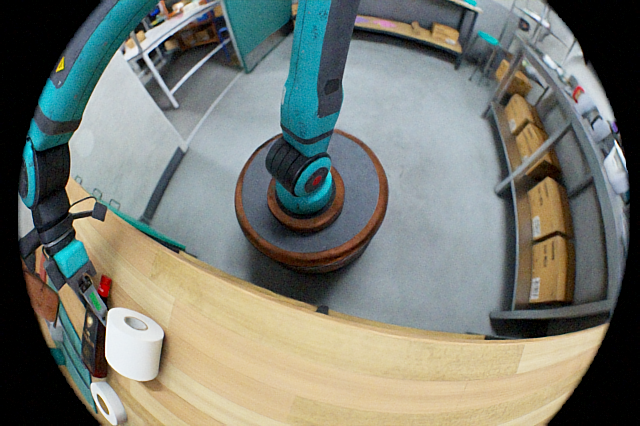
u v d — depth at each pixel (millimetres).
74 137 457
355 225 690
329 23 232
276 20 1725
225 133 1461
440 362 155
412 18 1707
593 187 507
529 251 806
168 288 193
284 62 1815
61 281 94
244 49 1523
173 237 1168
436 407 134
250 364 165
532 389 107
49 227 82
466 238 1087
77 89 65
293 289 1041
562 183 859
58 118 59
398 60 1790
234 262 1102
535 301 649
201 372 158
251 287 871
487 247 1055
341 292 1026
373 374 158
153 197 1202
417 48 1944
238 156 1365
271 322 181
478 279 991
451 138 1365
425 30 1723
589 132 308
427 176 1248
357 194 730
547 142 629
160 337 152
